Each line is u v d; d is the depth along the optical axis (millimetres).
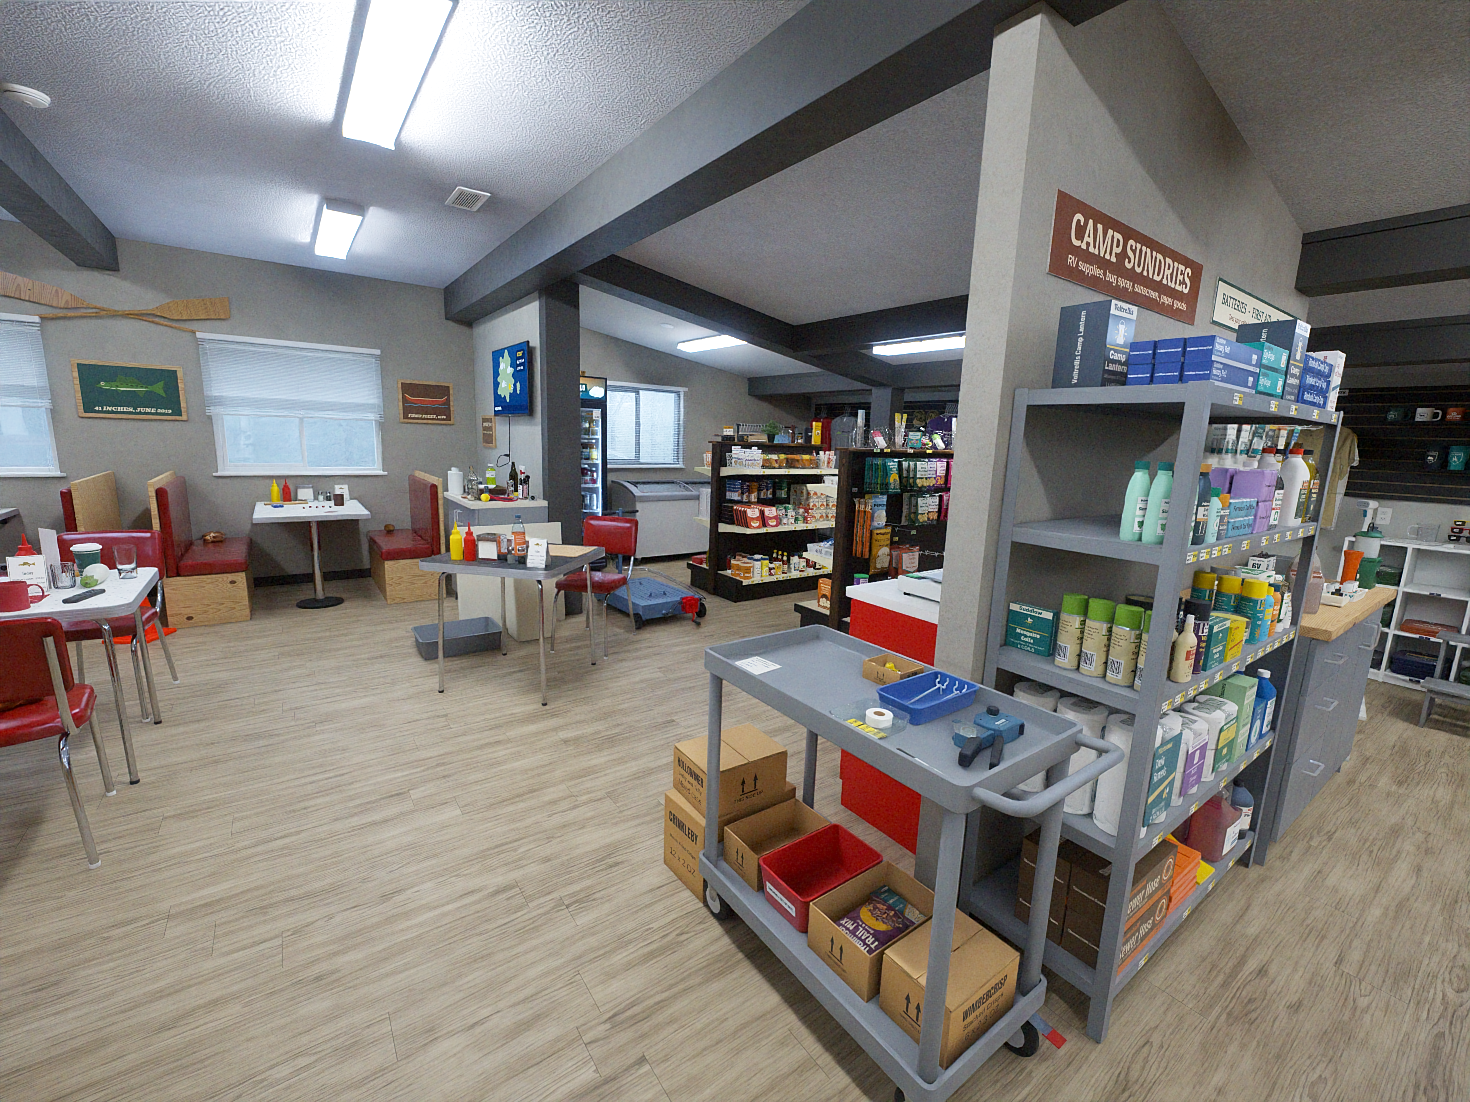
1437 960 1844
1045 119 1491
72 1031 1481
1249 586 1836
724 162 2313
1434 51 1726
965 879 1829
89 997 1569
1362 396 4367
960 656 1720
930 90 1791
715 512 5613
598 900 1957
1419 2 1592
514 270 4206
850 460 4155
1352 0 1615
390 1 1823
